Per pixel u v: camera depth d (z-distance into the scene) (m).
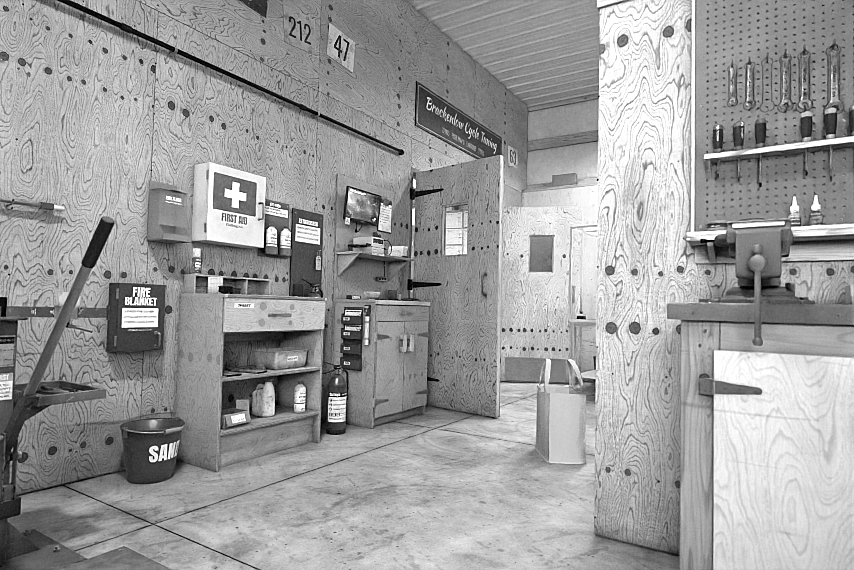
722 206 1.847
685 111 1.948
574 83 6.536
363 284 4.302
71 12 2.510
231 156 3.259
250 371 2.993
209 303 2.819
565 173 6.978
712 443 1.313
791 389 1.214
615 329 2.048
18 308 1.744
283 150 3.609
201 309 2.854
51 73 2.440
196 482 2.569
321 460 2.982
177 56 2.961
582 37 5.440
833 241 1.679
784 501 1.211
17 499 1.662
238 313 2.827
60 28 2.471
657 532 1.936
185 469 2.765
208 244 3.124
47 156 2.426
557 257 6.367
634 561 1.859
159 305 2.770
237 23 3.297
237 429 2.839
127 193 2.729
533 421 4.160
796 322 1.215
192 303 2.900
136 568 1.714
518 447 3.363
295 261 3.682
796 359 1.211
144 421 2.731
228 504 2.298
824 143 1.646
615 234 2.064
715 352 1.300
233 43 3.272
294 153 3.693
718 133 1.818
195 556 1.821
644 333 1.990
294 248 3.675
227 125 3.235
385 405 3.877
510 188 6.795
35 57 2.386
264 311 2.973
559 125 7.051
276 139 3.557
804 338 1.222
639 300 2.005
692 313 1.331
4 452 1.633
